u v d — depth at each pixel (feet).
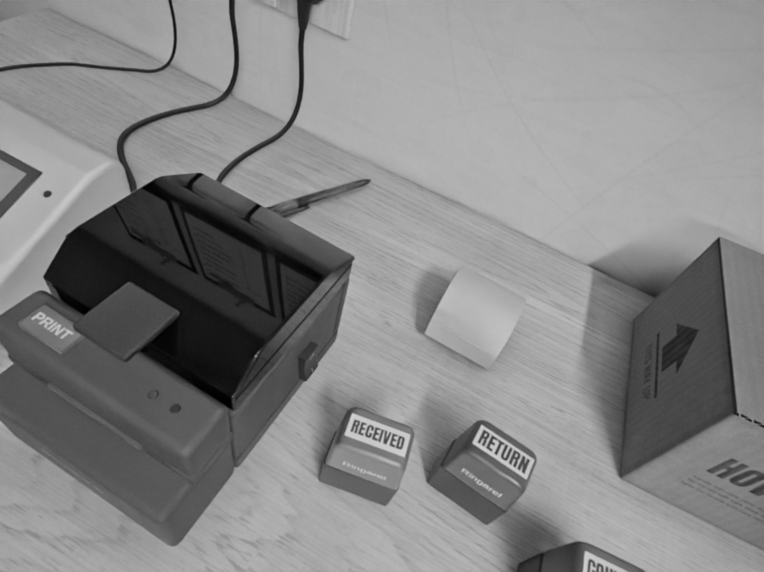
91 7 2.015
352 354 1.281
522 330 1.459
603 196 1.573
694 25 1.190
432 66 1.543
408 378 1.270
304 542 0.975
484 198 1.776
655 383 1.249
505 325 1.215
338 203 1.655
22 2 2.177
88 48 1.940
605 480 1.200
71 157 1.116
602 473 1.210
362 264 1.496
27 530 0.894
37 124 1.164
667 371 1.219
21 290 1.065
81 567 0.875
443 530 1.045
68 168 1.097
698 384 1.066
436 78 1.563
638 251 1.643
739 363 0.996
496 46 1.421
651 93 1.325
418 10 1.452
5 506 0.910
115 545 0.907
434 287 1.497
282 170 1.705
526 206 1.721
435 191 1.852
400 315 1.399
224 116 1.838
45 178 1.087
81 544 0.897
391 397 1.224
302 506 1.017
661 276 1.666
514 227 1.800
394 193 1.753
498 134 1.593
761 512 1.071
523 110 1.507
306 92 1.818
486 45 1.432
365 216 1.641
